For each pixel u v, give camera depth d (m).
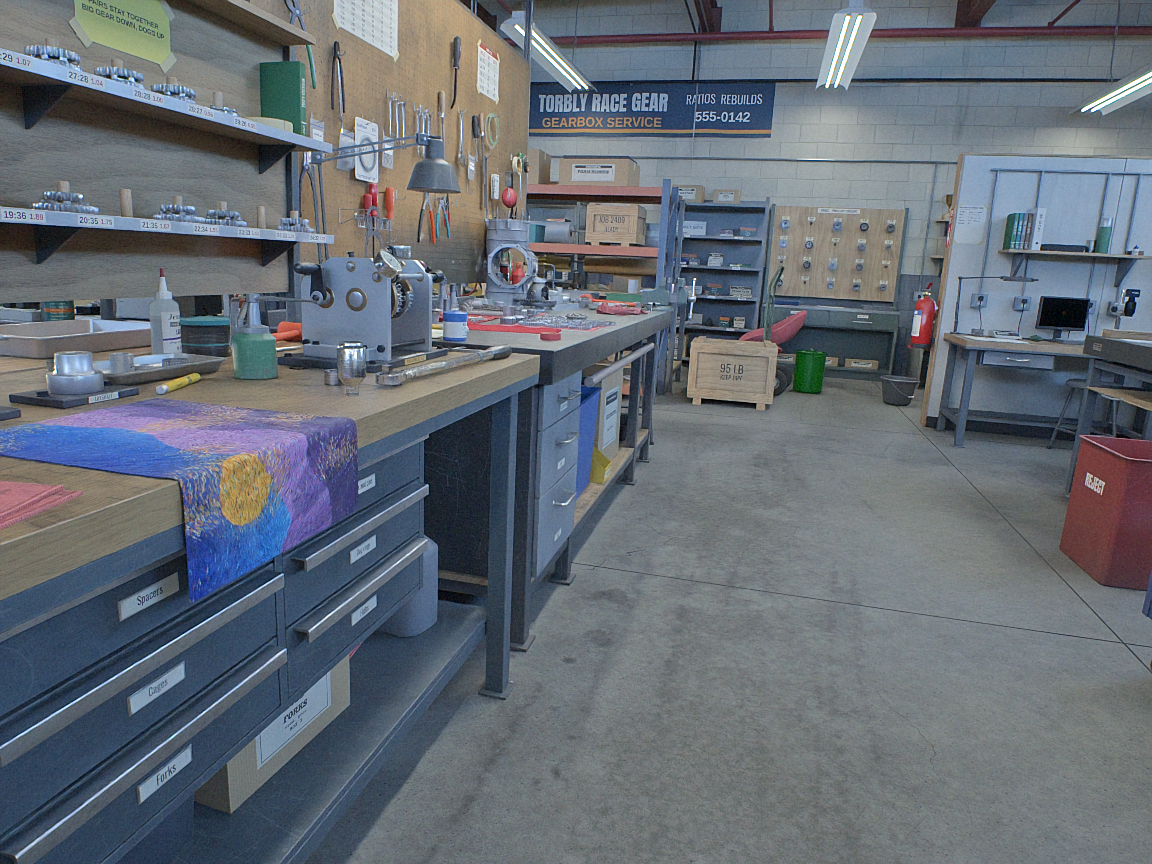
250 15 1.574
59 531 0.587
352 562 1.160
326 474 0.948
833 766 1.722
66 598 0.600
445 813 1.518
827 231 8.474
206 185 1.607
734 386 6.281
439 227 3.278
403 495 1.277
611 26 8.714
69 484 0.682
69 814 0.661
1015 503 3.901
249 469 0.801
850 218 8.384
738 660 2.183
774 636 2.338
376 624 1.261
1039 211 5.144
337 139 2.455
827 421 5.905
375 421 1.068
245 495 0.798
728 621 2.426
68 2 1.247
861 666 2.178
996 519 3.617
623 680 2.048
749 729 1.851
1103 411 5.513
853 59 6.996
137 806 0.772
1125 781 1.702
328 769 1.310
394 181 2.851
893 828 1.530
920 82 7.992
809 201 8.522
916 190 8.209
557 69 7.982
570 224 6.920
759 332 8.367
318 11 2.281
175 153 1.514
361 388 1.253
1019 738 1.855
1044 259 5.424
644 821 1.523
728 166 8.679
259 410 1.035
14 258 1.207
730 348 6.208
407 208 2.975
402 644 1.753
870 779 1.681
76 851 0.700
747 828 1.515
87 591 0.619
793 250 8.610
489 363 1.637
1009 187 5.394
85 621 0.689
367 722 1.451
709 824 1.522
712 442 4.979
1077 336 5.464
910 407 6.763
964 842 1.497
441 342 2.032
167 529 0.700
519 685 1.999
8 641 0.615
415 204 3.037
